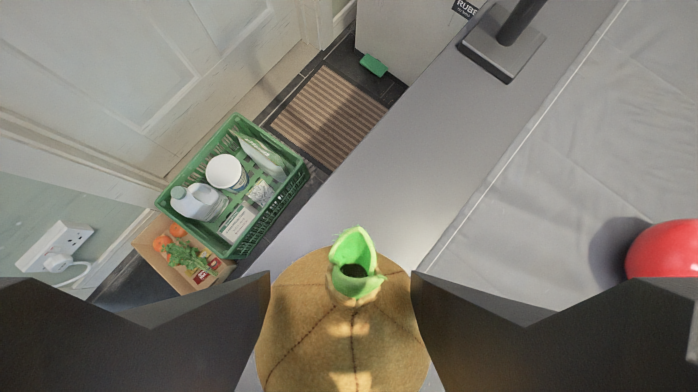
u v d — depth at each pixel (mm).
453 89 270
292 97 1217
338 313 83
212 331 65
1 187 590
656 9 294
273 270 232
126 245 1025
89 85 702
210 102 1069
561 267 237
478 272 234
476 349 63
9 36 533
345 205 244
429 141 258
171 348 52
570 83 273
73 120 715
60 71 636
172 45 807
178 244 1077
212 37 905
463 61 276
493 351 57
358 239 74
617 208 248
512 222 244
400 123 261
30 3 523
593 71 277
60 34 589
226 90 1097
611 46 283
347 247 77
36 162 600
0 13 500
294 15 1133
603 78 275
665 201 251
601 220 246
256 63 1136
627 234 244
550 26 288
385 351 88
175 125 1002
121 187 835
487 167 254
